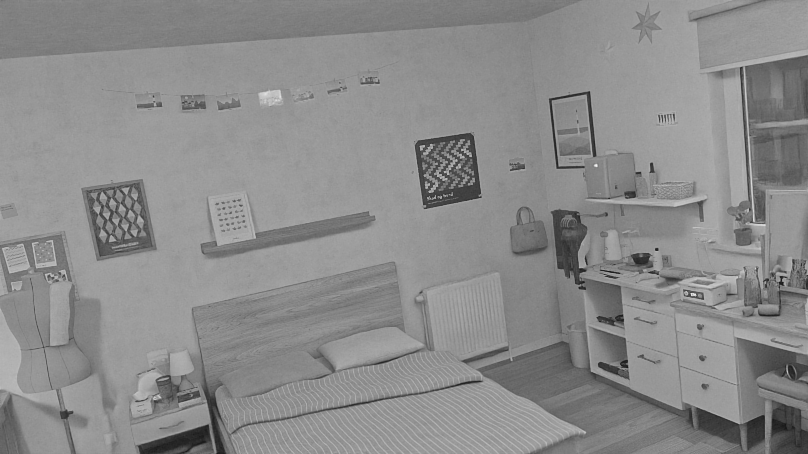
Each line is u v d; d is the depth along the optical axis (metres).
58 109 3.575
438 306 4.575
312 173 4.212
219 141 3.950
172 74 3.809
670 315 3.543
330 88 4.202
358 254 4.388
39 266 3.579
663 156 3.874
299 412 3.275
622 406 3.905
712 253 3.680
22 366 3.292
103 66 3.653
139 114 3.750
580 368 4.572
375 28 4.183
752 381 3.187
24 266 3.548
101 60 3.647
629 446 3.439
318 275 4.279
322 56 4.183
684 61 3.606
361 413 3.203
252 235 4.022
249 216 4.015
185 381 3.828
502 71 4.764
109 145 3.695
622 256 4.230
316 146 4.210
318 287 4.233
